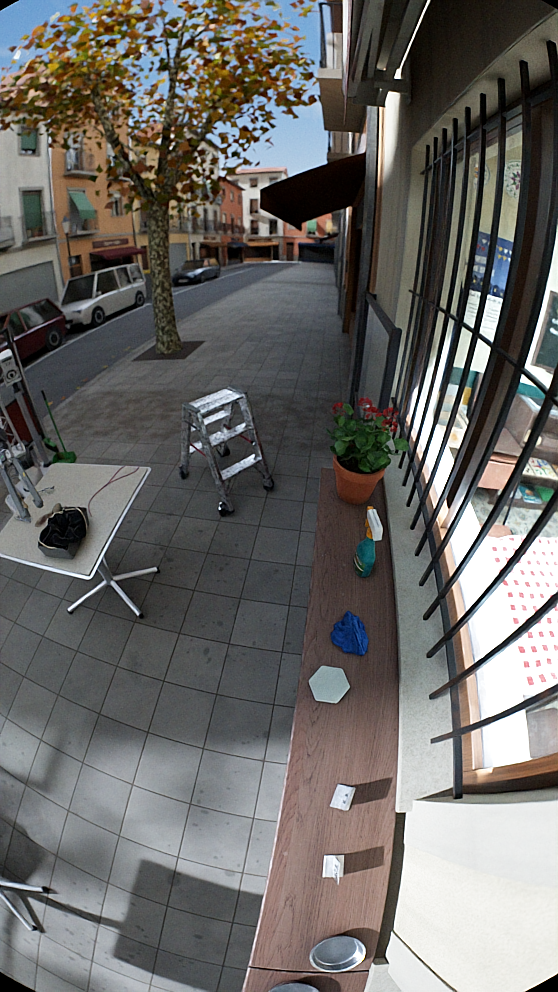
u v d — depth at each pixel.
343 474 1.135
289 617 1.806
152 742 1.228
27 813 0.762
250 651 1.645
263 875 0.755
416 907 0.240
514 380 0.487
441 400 0.900
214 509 2.459
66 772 1.012
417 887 0.284
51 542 1.140
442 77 0.344
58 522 1.230
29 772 0.946
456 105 0.374
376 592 0.949
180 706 1.390
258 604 1.869
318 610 0.908
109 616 1.748
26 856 0.561
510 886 0.124
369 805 0.499
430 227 0.889
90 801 0.927
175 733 1.279
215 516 2.404
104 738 1.200
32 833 0.684
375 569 1.014
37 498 1.203
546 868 0.101
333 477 1.359
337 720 0.669
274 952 0.200
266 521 2.373
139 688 1.439
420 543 0.986
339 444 1.090
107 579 1.807
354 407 2.465
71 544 1.180
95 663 1.511
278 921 0.274
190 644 1.660
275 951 0.203
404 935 0.194
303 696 0.719
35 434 1.997
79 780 0.998
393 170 1.181
